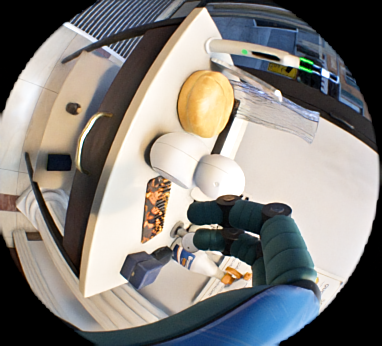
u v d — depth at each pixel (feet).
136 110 0.635
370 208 1.020
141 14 2.368
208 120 0.791
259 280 0.201
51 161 1.476
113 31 2.209
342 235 1.190
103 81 1.734
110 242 0.785
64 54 1.760
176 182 0.729
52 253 1.564
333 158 1.360
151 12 2.495
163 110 0.744
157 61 0.632
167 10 2.746
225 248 0.309
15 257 1.705
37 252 2.050
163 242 1.311
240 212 0.281
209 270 1.319
